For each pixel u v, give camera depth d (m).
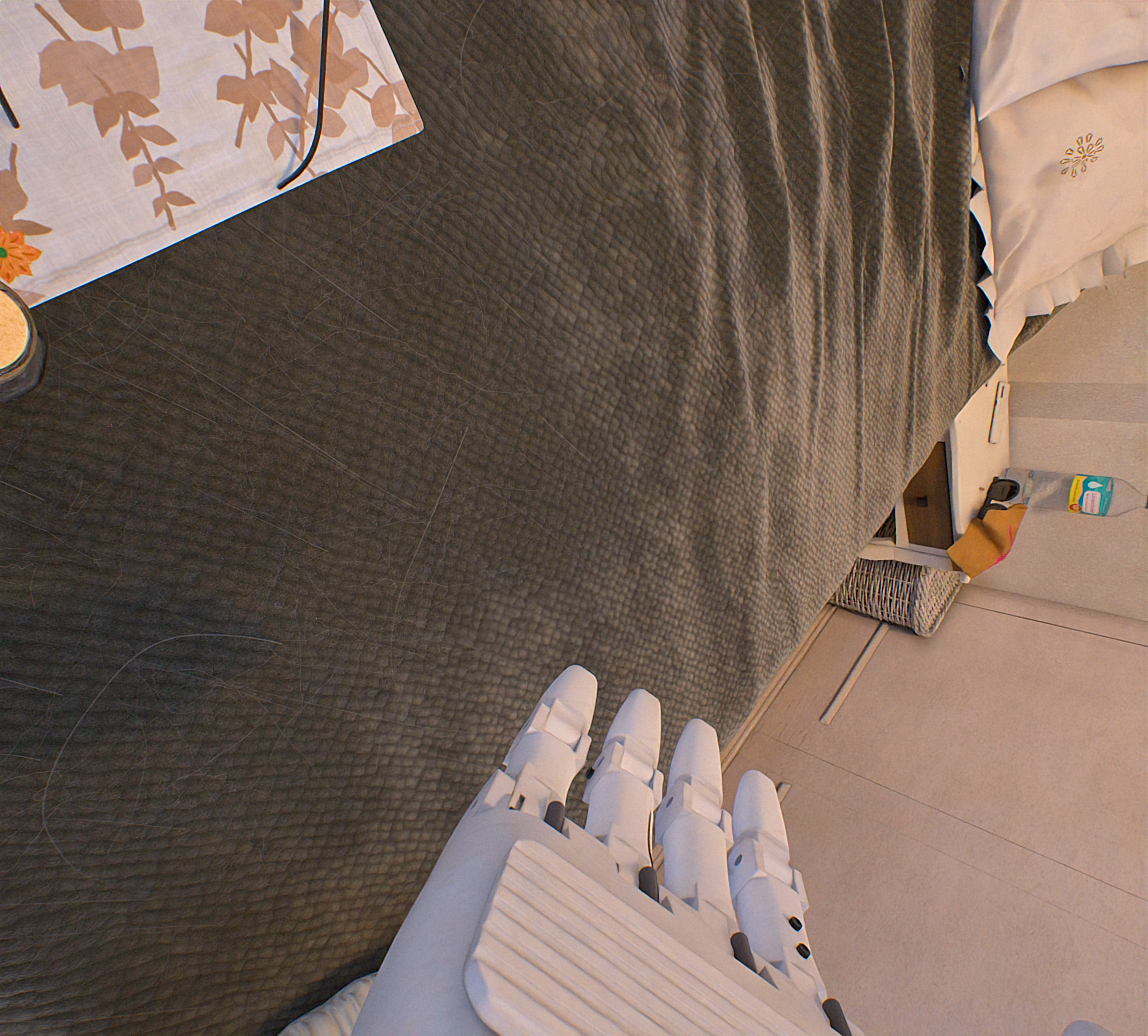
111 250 0.320
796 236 0.717
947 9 0.836
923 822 1.542
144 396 0.340
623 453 0.586
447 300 0.446
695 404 0.643
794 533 0.812
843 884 1.500
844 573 0.927
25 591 0.320
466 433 0.474
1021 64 0.835
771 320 0.704
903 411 0.978
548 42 0.464
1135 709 1.572
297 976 0.453
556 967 0.072
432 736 0.497
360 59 0.382
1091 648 1.726
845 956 1.393
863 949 1.392
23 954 0.338
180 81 0.327
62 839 0.346
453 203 0.437
